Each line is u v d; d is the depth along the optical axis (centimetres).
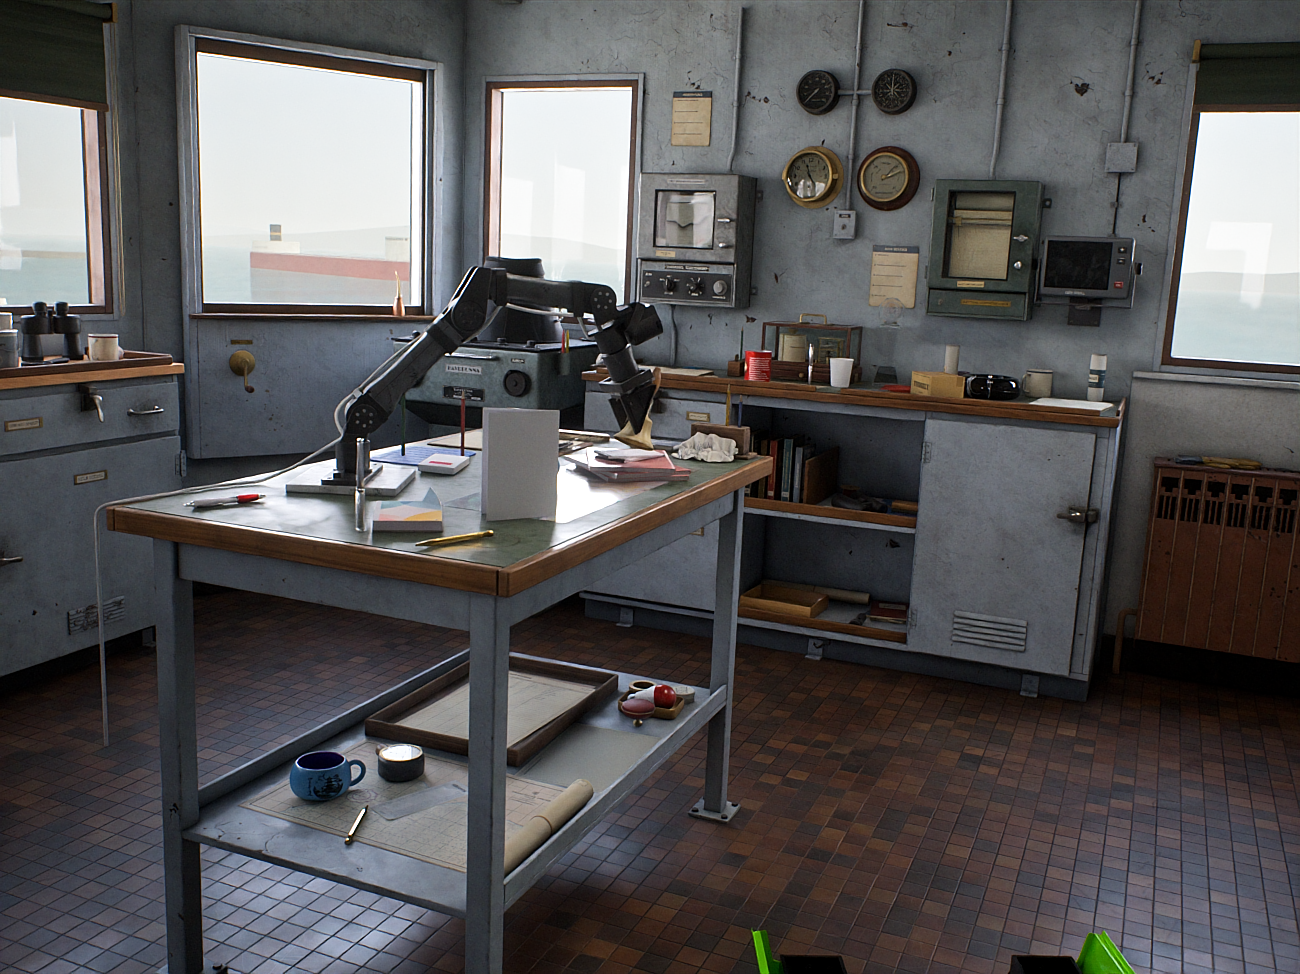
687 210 428.3
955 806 295.2
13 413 325.0
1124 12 375.7
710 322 444.9
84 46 380.1
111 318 402.7
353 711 252.4
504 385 409.7
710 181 416.9
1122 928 243.1
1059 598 363.3
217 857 254.8
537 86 456.7
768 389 387.8
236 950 221.7
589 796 220.2
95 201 395.5
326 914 235.0
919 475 422.1
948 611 377.2
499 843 182.2
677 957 225.9
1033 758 326.7
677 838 272.4
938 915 244.8
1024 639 369.3
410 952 223.6
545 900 243.7
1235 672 390.4
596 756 243.1
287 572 188.3
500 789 180.6
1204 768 325.2
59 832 262.3
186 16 405.4
